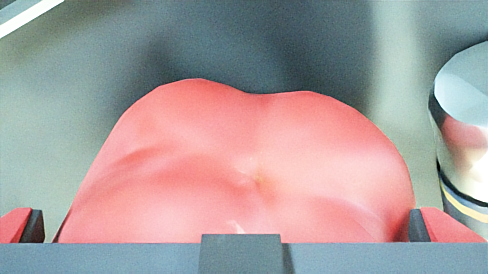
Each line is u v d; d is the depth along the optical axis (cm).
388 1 19.8
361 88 21.4
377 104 21.7
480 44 20.1
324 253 11.5
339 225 16.2
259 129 17.4
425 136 22.3
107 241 15.6
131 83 21.3
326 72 21.1
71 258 11.3
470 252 11.5
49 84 21.4
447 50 20.6
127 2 19.9
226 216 15.6
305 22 20.2
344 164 17.0
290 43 20.6
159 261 11.3
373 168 17.2
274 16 20.1
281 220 16.1
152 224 15.4
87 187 18.3
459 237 16.3
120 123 18.2
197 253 11.5
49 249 11.5
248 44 20.6
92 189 17.9
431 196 23.7
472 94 18.8
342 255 11.4
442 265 11.3
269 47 20.6
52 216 24.3
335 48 20.6
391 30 20.3
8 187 23.6
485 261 11.3
